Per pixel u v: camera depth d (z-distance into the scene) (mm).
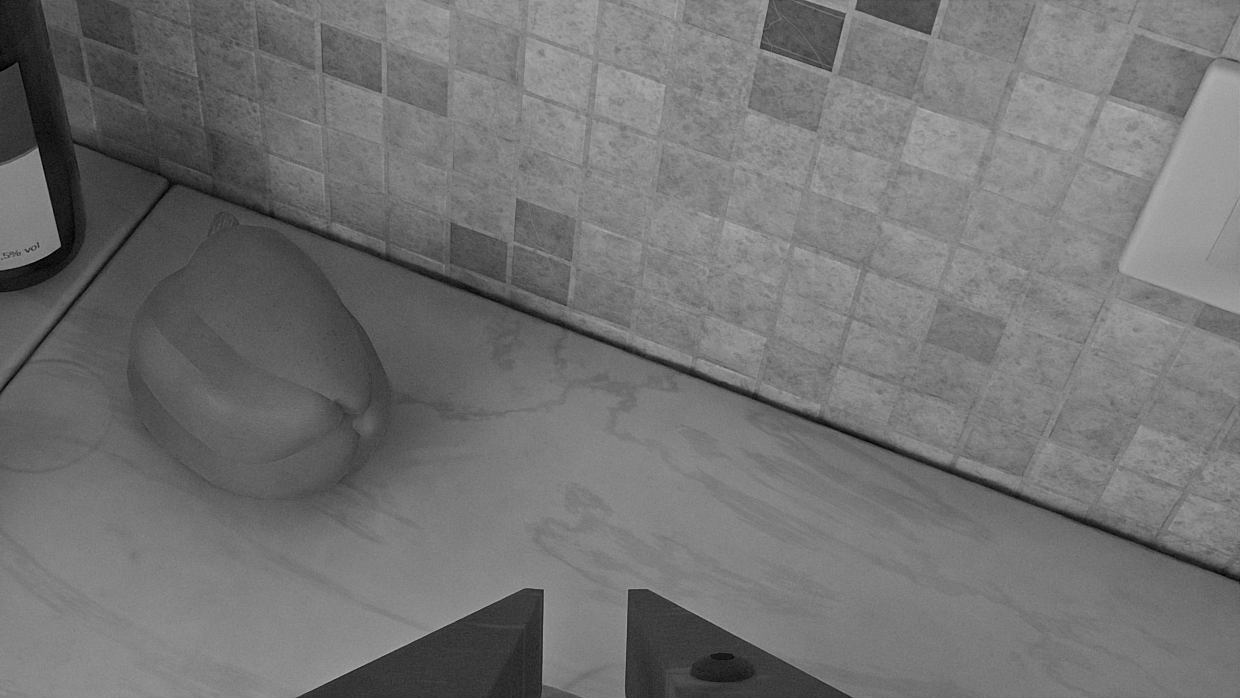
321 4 584
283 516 587
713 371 643
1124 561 603
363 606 568
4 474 588
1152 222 503
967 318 572
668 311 628
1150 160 498
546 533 591
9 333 624
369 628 564
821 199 560
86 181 672
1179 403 562
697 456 616
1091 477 604
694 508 602
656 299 626
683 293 618
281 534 582
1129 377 563
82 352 622
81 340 625
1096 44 477
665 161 574
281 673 551
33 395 609
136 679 546
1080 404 580
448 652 123
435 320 644
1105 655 580
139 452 598
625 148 577
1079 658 578
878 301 582
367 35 587
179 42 627
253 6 599
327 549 580
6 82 562
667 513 600
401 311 645
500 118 590
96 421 604
